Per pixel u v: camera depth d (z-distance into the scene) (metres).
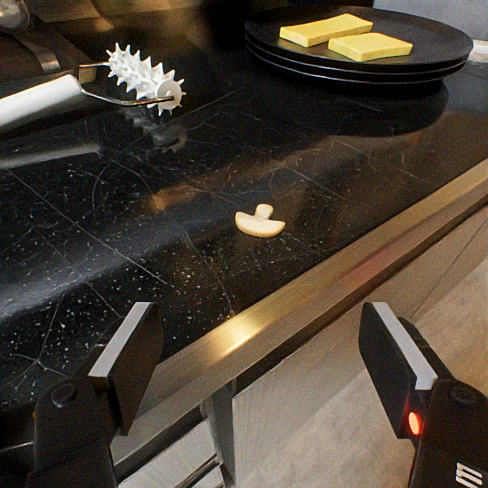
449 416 0.066
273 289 0.195
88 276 0.198
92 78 0.410
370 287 0.340
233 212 0.244
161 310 0.183
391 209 0.252
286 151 0.309
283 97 0.399
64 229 0.226
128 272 0.201
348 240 0.226
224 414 0.348
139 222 0.233
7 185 0.259
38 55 0.392
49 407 0.070
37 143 0.306
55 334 0.171
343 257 0.215
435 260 0.468
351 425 0.915
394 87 0.390
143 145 0.309
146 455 0.230
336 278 0.203
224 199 0.254
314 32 0.474
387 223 0.240
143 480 0.249
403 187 0.273
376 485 0.820
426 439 0.061
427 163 0.301
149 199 0.252
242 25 0.646
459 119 0.369
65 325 0.174
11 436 0.069
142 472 0.235
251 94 0.403
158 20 0.655
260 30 0.489
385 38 0.462
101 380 0.080
